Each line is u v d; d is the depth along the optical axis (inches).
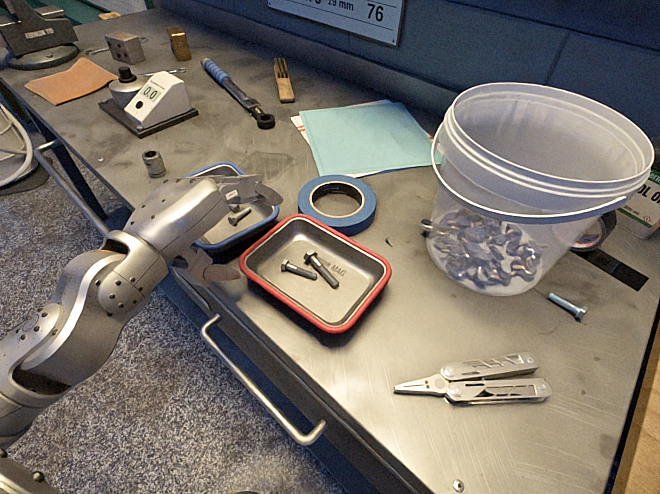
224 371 49.55
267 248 17.66
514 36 23.24
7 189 74.09
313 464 42.06
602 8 19.54
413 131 27.33
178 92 26.58
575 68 21.90
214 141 26.02
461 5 24.52
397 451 12.52
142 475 40.83
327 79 33.84
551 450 12.61
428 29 26.86
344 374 14.40
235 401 46.82
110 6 60.42
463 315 16.40
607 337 15.74
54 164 81.87
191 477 40.85
